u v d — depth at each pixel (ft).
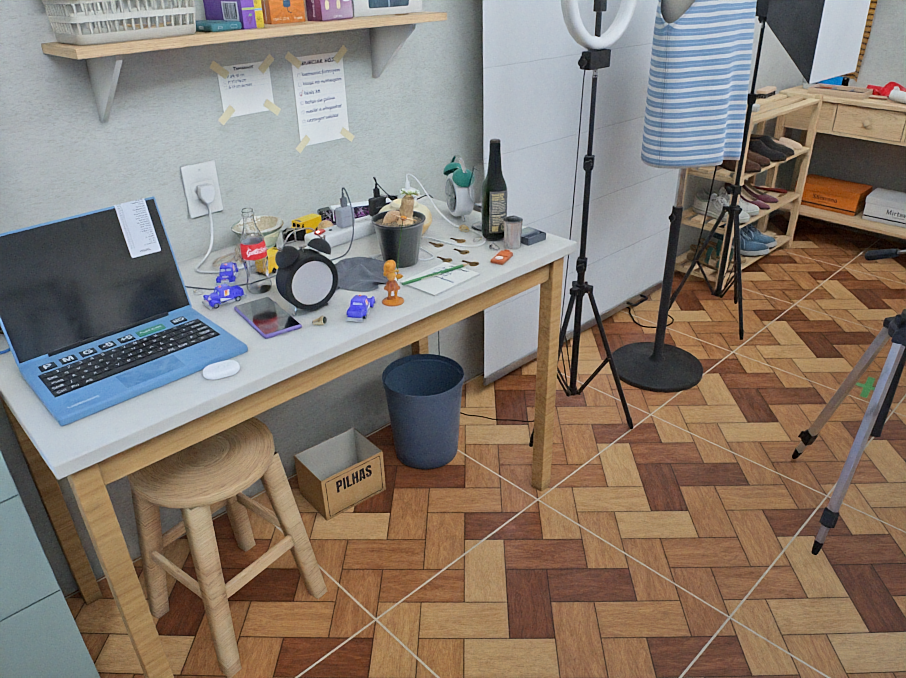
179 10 4.094
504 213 5.369
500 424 7.512
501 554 5.873
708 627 5.171
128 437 3.318
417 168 6.624
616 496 6.473
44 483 4.863
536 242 5.411
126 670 4.927
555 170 7.425
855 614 5.222
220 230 5.419
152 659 3.958
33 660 4.146
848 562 5.681
